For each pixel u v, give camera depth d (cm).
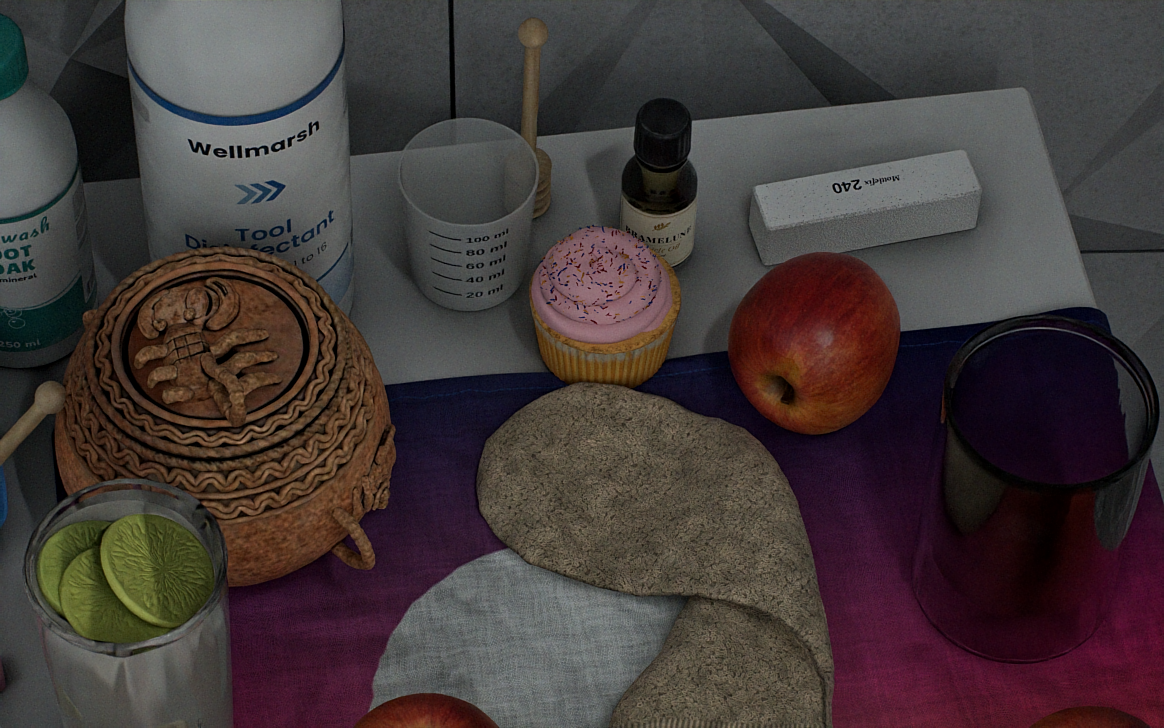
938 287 143.6
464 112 153.9
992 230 145.6
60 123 131.9
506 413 138.8
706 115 157.5
